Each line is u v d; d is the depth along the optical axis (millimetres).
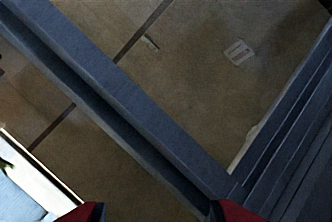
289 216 437
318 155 484
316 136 523
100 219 100
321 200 442
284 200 468
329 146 480
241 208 101
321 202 441
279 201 475
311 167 476
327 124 524
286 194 474
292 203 451
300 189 460
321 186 447
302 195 448
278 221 446
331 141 485
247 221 92
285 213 447
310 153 502
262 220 92
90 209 102
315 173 460
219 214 101
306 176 470
